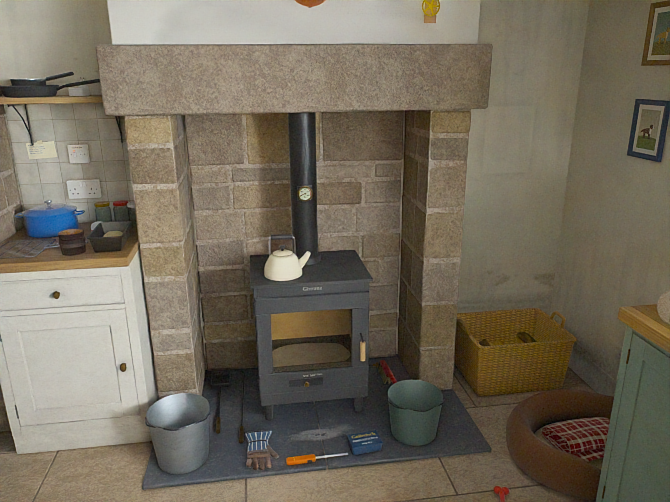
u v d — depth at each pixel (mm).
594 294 2866
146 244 2408
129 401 2444
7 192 2523
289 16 2201
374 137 2799
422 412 2369
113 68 2139
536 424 2489
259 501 2167
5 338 2272
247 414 2685
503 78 2832
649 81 2392
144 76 2164
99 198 2711
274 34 2214
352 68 2270
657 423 1616
